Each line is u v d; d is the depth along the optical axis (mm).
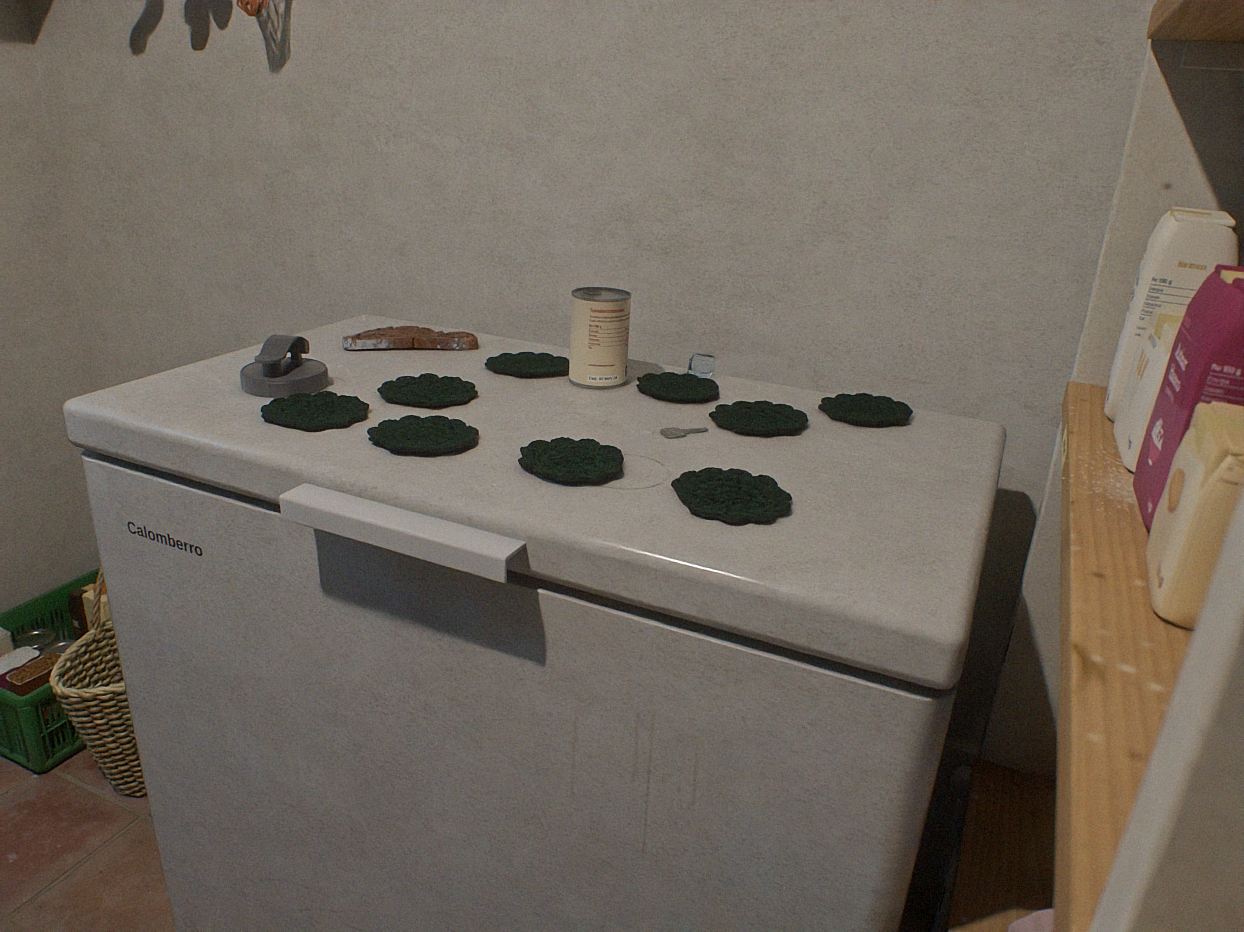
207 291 1663
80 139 1675
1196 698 208
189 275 1669
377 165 1419
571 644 788
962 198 1087
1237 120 725
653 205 1253
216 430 916
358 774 973
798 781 735
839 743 707
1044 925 779
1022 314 1101
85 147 1676
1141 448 581
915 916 1434
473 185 1360
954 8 1025
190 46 1497
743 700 731
